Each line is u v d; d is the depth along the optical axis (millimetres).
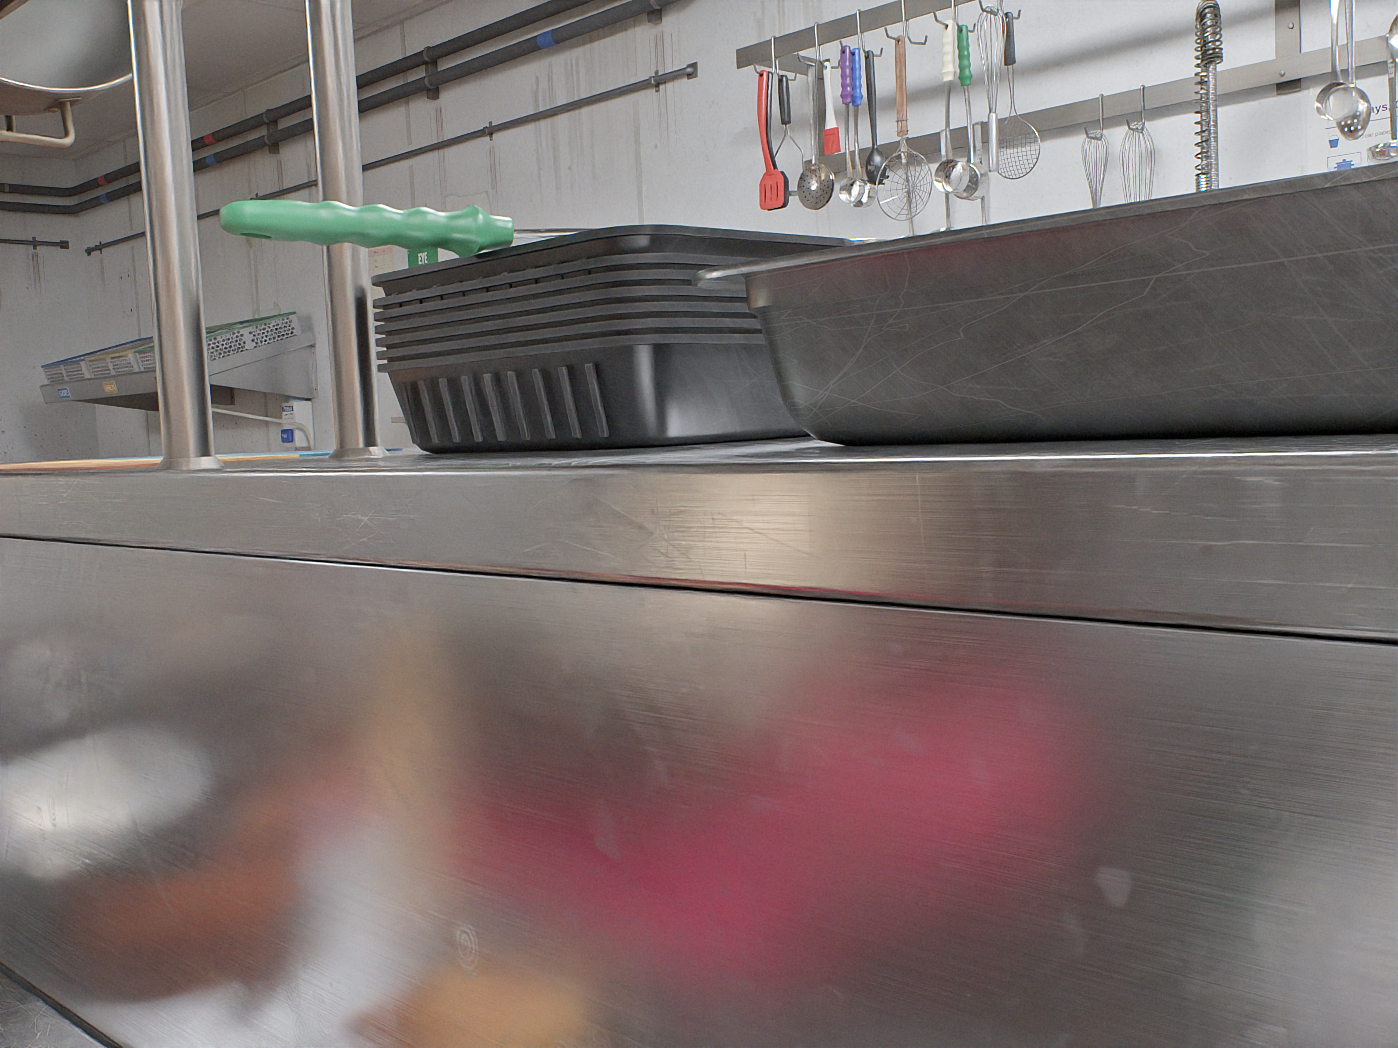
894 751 372
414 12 4911
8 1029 814
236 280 6064
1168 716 316
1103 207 371
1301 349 360
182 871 702
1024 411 425
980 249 417
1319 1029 298
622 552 442
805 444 547
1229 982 311
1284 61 2810
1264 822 302
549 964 490
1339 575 286
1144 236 380
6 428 6951
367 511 547
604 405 622
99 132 6554
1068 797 336
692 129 4043
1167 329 384
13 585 837
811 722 393
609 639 451
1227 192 347
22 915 879
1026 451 364
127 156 6724
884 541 368
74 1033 804
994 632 347
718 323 619
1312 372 360
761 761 408
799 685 394
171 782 702
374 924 573
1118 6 3087
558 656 471
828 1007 398
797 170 3779
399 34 5035
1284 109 2853
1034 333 413
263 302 5914
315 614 584
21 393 7000
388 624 545
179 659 682
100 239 7032
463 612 508
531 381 656
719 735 419
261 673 623
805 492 386
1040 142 3253
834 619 383
